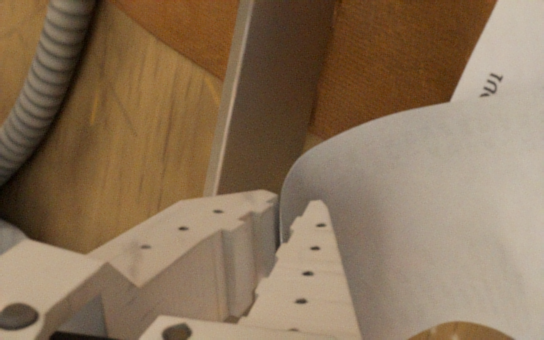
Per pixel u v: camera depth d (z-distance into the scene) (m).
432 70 0.253
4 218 0.414
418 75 0.256
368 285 0.246
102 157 0.360
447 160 0.223
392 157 0.227
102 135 0.358
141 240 0.201
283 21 0.260
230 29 0.304
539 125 0.211
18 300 0.163
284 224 0.226
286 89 0.271
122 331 0.179
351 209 0.234
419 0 0.254
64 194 0.380
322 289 0.184
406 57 0.258
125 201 0.352
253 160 0.274
